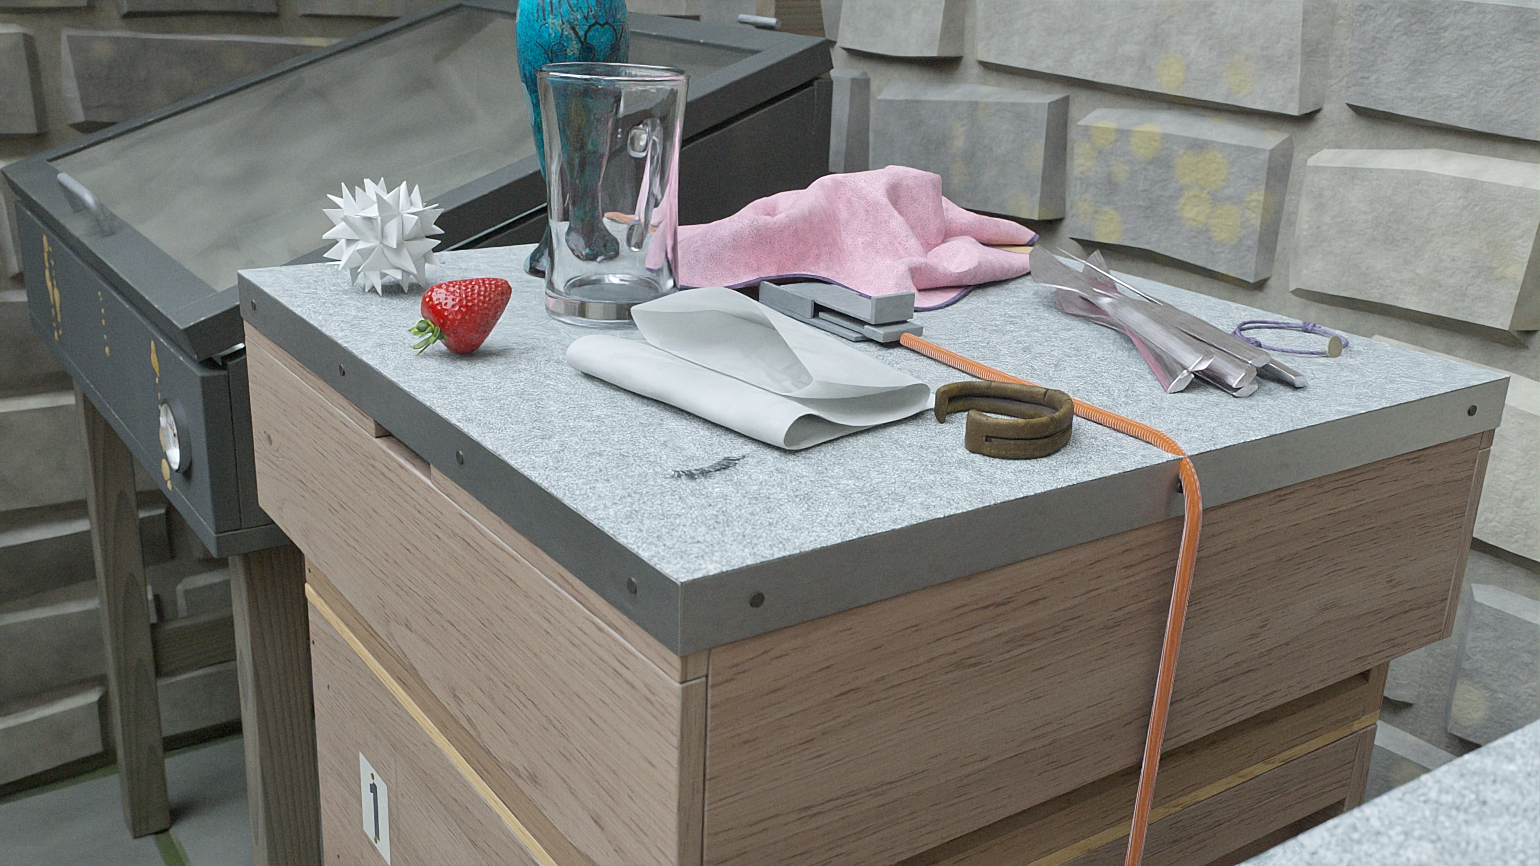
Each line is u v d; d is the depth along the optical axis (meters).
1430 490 0.742
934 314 0.829
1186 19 1.158
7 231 1.648
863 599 0.527
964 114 1.379
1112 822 0.699
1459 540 0.774
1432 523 0.753
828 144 1.258
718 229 0.853
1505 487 1.007
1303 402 0.694
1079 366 0.738
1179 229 1.195
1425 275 1.027
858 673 0.538
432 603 0.676
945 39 1.388
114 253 1.176
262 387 0.859
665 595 0.485
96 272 1.270
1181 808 0.732
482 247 1.098
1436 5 0.988
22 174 1.489
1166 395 0.696
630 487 0.553
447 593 0.658
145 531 1.839
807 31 1.325
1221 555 0.652
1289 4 1.079
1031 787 0.620
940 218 0.918
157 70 1.689
